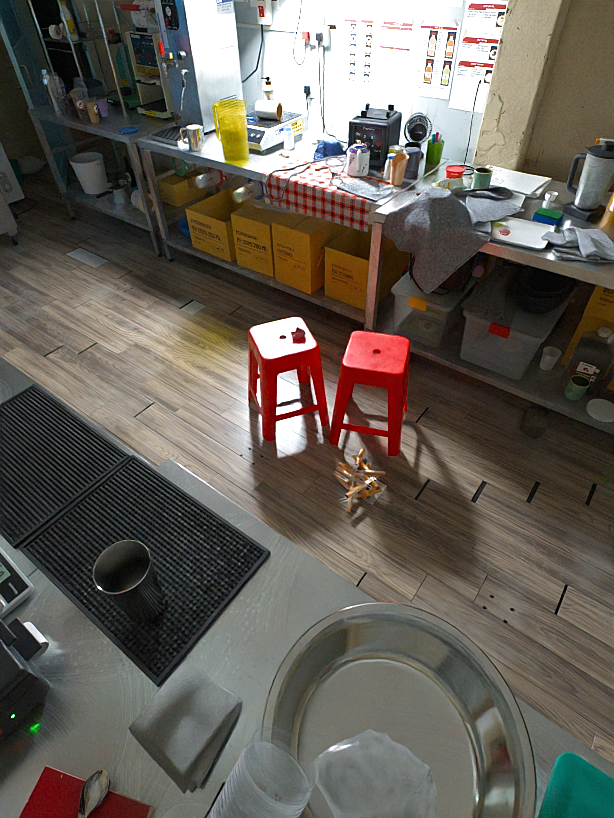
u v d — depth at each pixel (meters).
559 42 2.054
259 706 0.779
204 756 0.720
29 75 3.735
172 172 3.257
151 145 2.809
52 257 3.515
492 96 2.218
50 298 3.127
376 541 1.852
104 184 3.763
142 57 2.986
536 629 1.609
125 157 3.684
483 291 2.228
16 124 4.613
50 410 1.256
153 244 3.417
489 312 2.094
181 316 2.944
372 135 2.356
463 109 2.427
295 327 2.086
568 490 1.991
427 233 1.945
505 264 2.517
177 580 0.921
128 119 3.153
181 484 1.091
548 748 0.730
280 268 2.800
